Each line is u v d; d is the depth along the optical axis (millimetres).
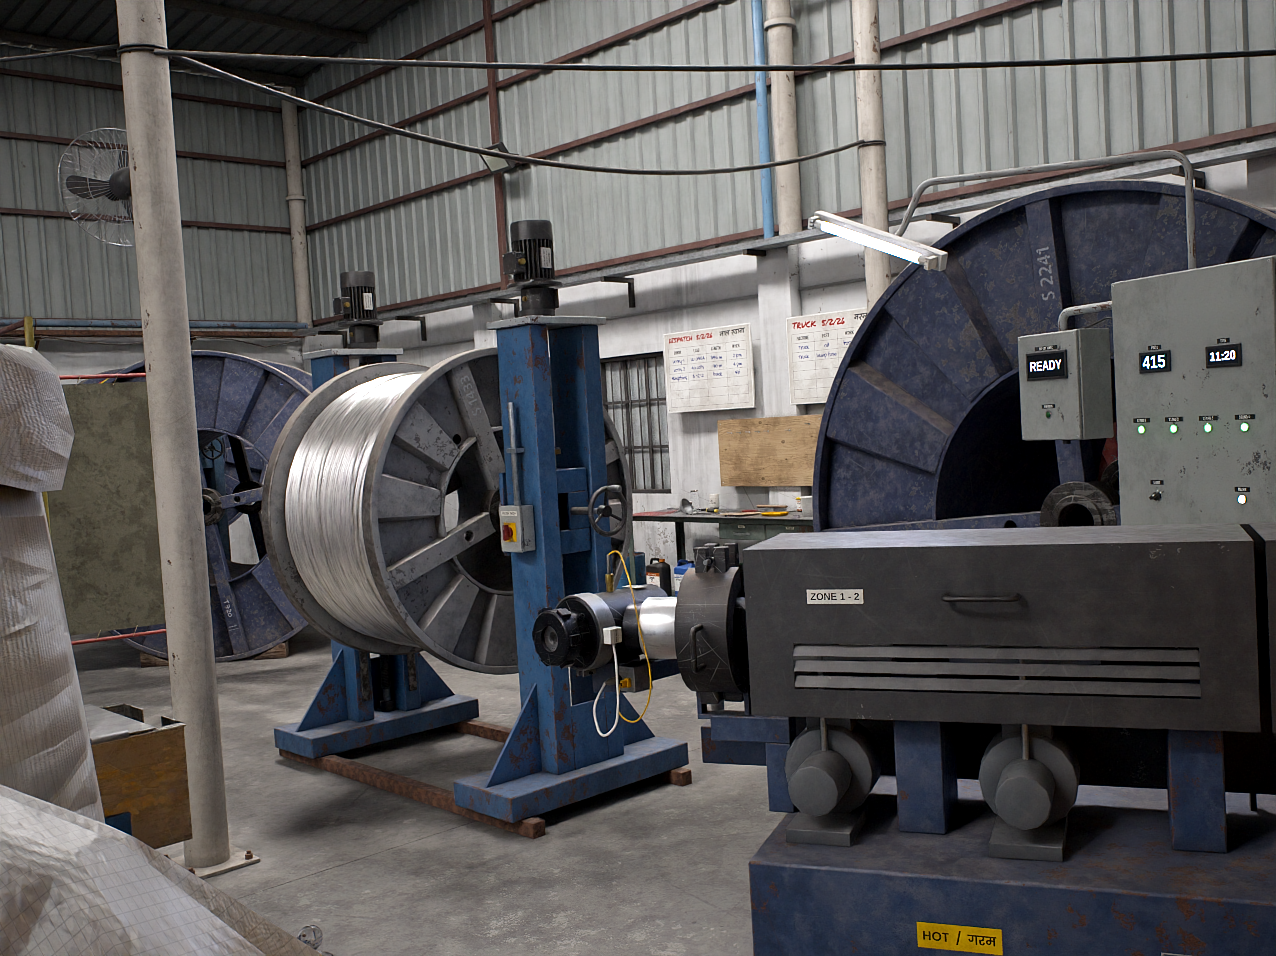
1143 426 3329
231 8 11930
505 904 3999
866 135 7720
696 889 4029
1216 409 3109
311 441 5398
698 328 9526
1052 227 4095
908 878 2400
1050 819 2527
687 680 2791
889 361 4693
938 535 2707
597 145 10592
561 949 3629
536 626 2895
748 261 9105
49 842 327
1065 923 2297
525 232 4859
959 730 2845
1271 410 2963
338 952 3703
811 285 8698
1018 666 2469
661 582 9181
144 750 2082
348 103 13441
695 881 4100
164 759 2106
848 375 4748
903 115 8321
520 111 11311
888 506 4748
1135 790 2818
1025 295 4264
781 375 8805
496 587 5430
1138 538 2429
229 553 10640
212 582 8903
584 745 4975
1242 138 6727
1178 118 7033
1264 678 2603
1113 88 7292
